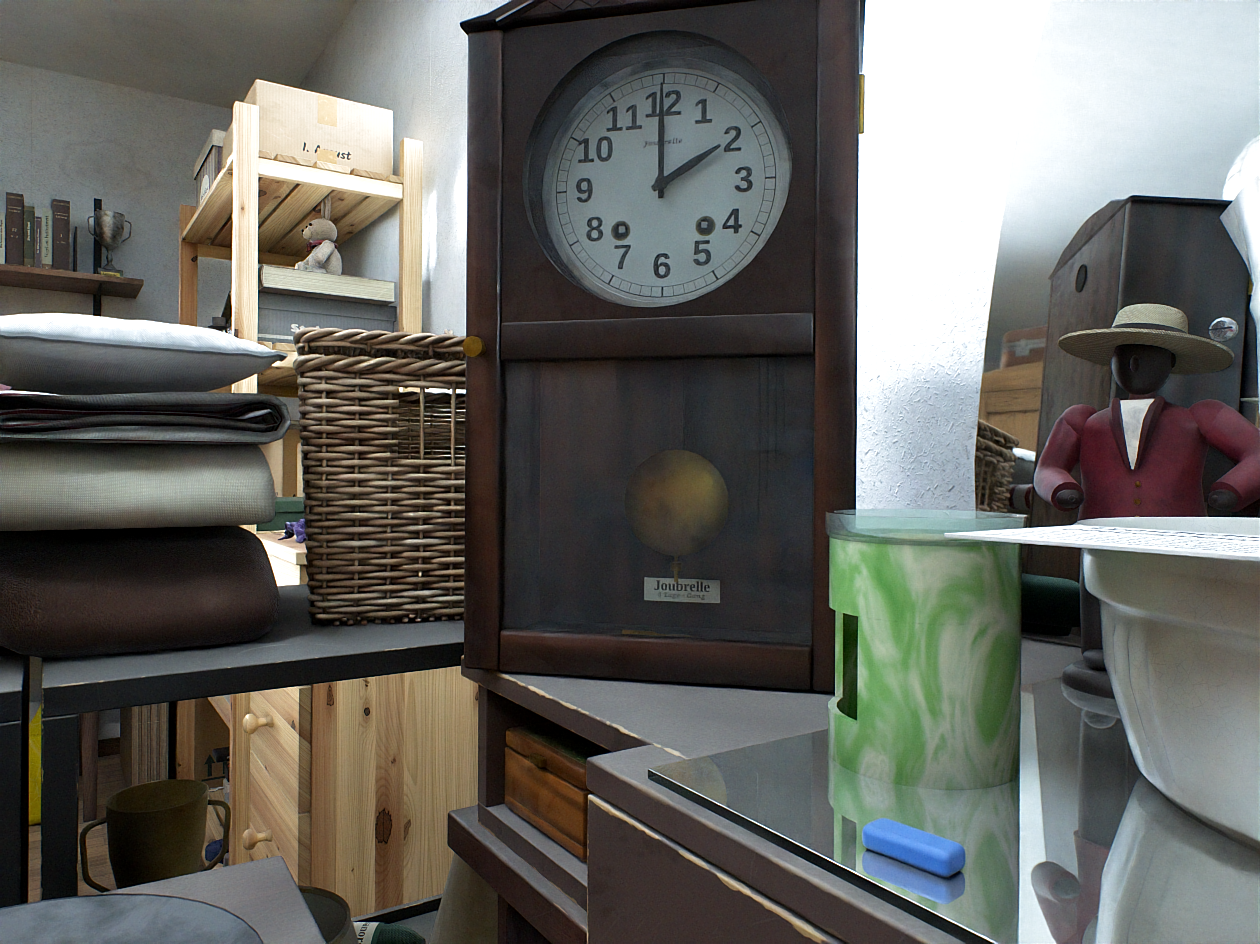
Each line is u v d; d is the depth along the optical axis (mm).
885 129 963
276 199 2148
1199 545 285
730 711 513
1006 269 777
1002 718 382
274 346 1887
